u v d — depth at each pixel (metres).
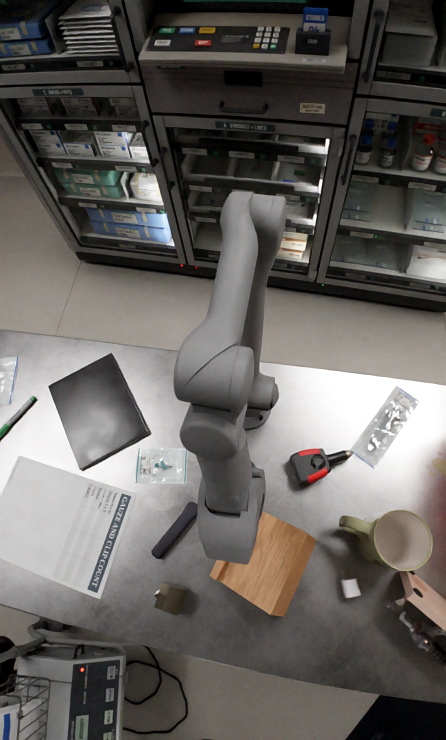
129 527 0.759
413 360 1.776
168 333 1.946
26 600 0.716
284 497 0.759
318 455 0.753
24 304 2.105
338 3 1.026
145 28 1.002
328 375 0.857
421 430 0.789
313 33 0.881
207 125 1.224
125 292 2.076
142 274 2.117
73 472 0.815
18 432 0.863
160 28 1.016
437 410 0.803
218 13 1.002
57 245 2.268
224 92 1.109
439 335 1.817
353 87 1.011
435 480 0.746
